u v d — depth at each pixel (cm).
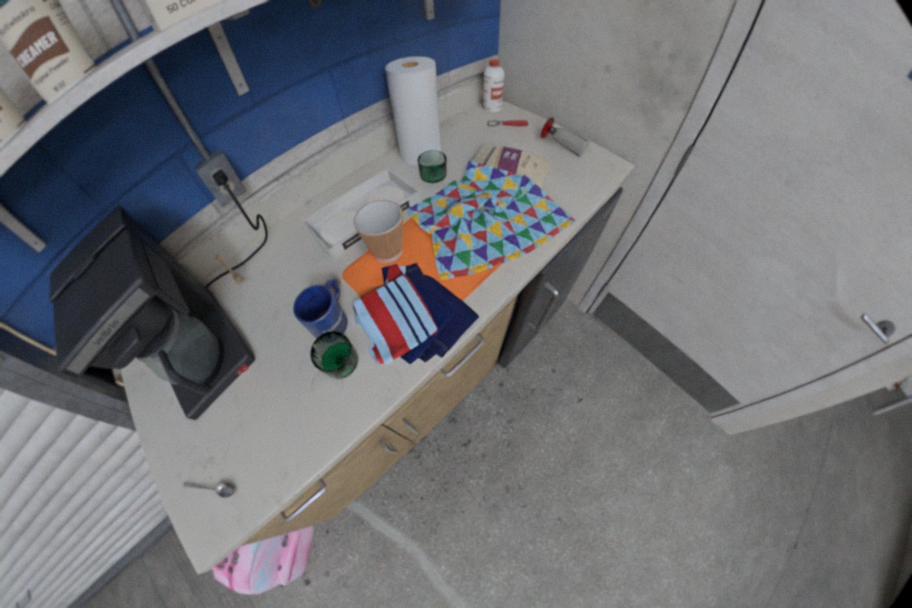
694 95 60.9
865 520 75.9
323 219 79.2
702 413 129.2
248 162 65.3
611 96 79.8
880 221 36.2
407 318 61.1
